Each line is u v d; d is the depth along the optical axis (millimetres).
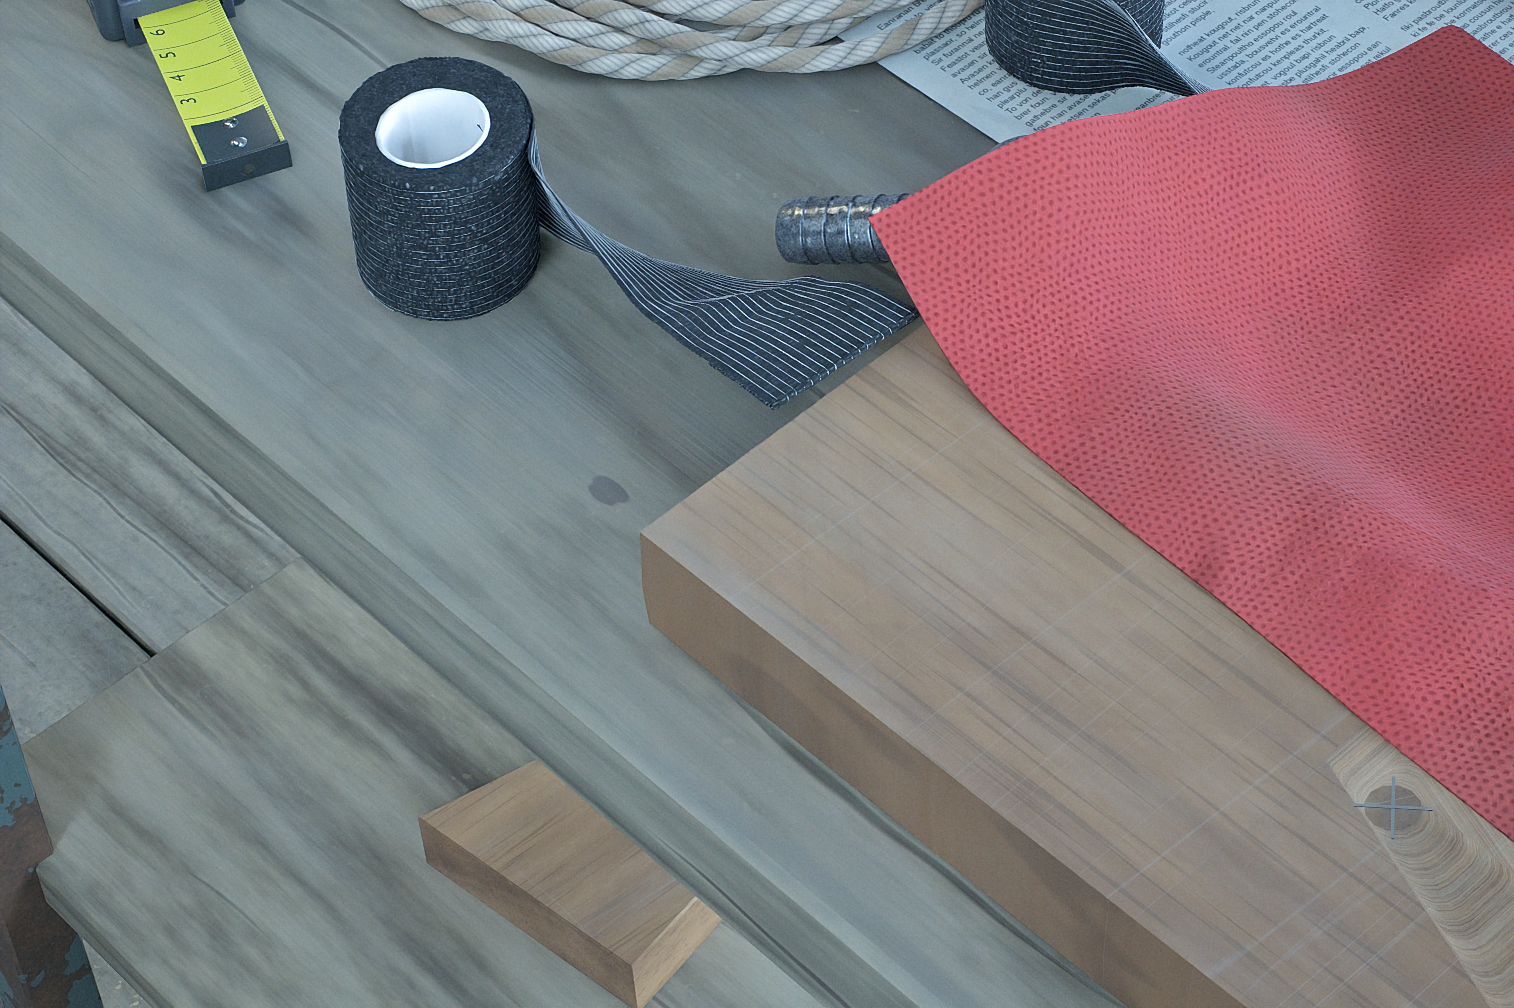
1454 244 902
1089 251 871
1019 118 962
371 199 898
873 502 833
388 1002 1381
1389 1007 731
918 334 868
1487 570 809
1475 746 771
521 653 851
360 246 919
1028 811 771
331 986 1387
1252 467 827
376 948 1398
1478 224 906
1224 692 788
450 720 1471
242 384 913
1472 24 978
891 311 864
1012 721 787
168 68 982
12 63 1000
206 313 931
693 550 828
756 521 832
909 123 965
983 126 961
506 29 982
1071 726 785
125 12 991
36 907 1447
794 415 896
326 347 920
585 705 839
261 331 925
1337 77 958
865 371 861
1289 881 753
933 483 835
